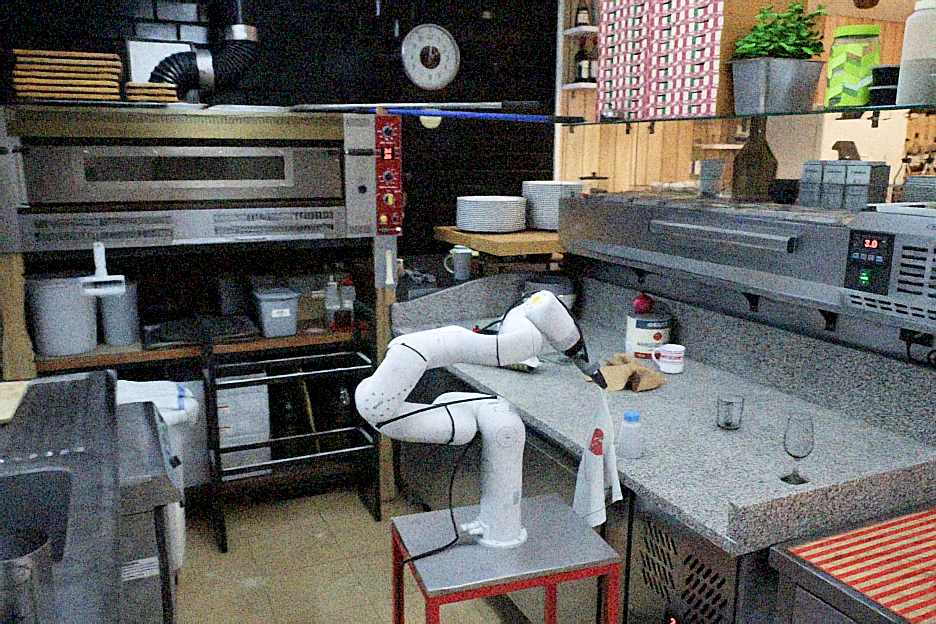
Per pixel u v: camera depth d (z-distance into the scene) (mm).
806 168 2454
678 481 1743
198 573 2926
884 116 2017
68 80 2730
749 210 2181
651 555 1767
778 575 1542
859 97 1837
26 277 2998
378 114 3107
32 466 1711
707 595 2009
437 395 2925
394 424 1655
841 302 1893
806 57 2135
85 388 2290
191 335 3178
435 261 4138
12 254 2691
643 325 2730
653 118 2479
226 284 3715
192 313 3617
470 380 2553
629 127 3041
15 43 3390
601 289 3237
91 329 3050
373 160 3137
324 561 3016
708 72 2237
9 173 2615
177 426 2659
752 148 2736
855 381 2138
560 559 1673
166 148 2821
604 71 2846
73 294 2950
